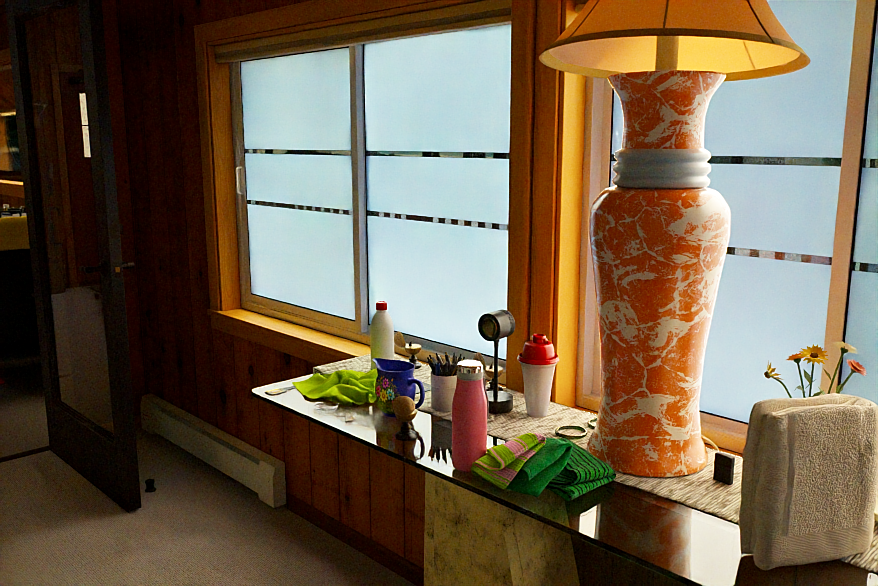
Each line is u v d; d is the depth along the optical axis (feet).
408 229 8.567
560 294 6.628
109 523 9.835
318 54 9.111
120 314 9.596
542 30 6.304
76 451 11.254
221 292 10.818
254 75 10.138
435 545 5.446
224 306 10.877
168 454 11.988
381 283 9.025
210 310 10.946
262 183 10.343
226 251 10.783
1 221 13.602
